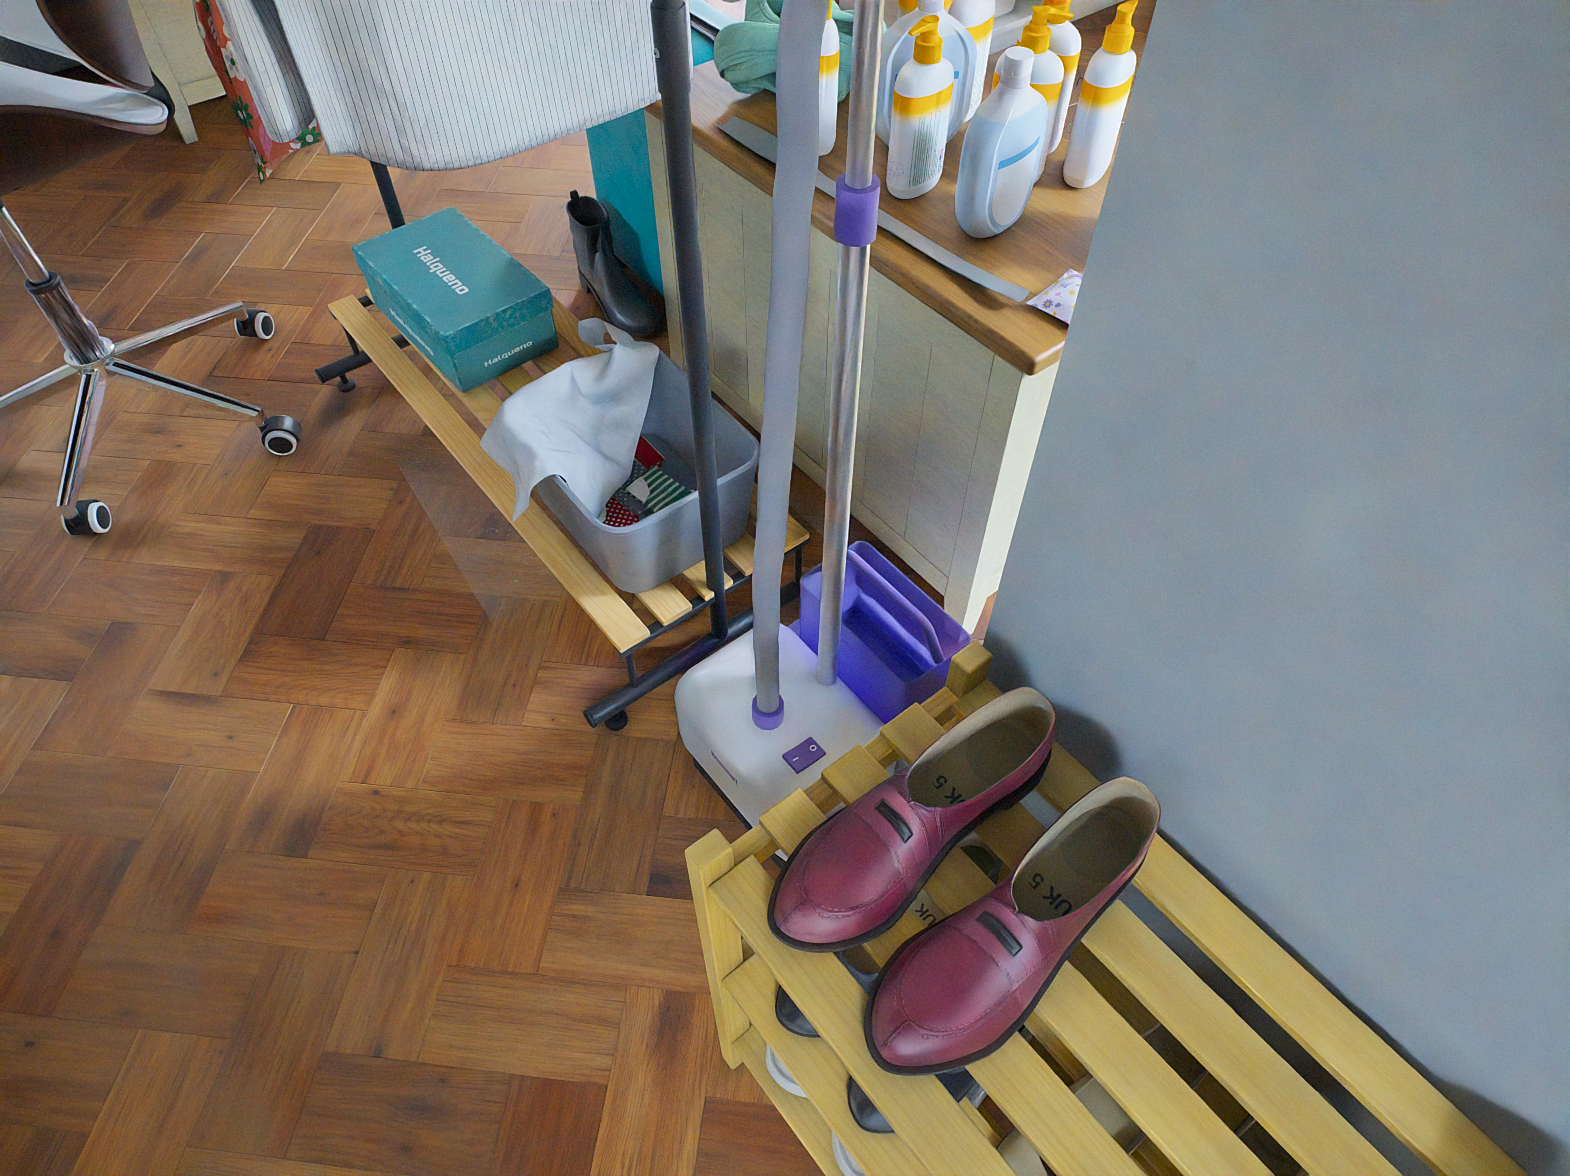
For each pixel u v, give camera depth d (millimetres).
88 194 2323
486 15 974
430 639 1565
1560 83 362
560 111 1083
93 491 1751
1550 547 448
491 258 1690
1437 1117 657
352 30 916
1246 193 478
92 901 1307
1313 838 665
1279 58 435
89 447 1680
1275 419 528
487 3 968
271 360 1968
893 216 1292
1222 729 682
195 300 2082
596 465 1433
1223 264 507
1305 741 627
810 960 716
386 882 1326
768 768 1214
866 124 715
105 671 1524
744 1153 1137
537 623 1585
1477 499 464
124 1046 1200
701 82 1507
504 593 1621
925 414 1341
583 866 1342
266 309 2066
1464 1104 677
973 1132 650
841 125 1432
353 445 1825
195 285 2114
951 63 1294
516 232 2240
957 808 721
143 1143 1137
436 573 1645
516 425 1380
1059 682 809
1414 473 482
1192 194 501
